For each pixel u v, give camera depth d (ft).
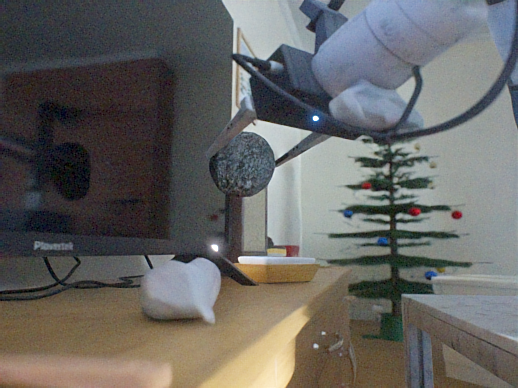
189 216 2.136
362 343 7.914
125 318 1.145
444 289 5.977
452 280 5.865
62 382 0.556
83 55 1.374
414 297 2.597
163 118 1.899
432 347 7.639
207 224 2.368
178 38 2.079
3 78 1.068
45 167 1.196
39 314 1.201
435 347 7.641
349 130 1.077
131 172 1.628
